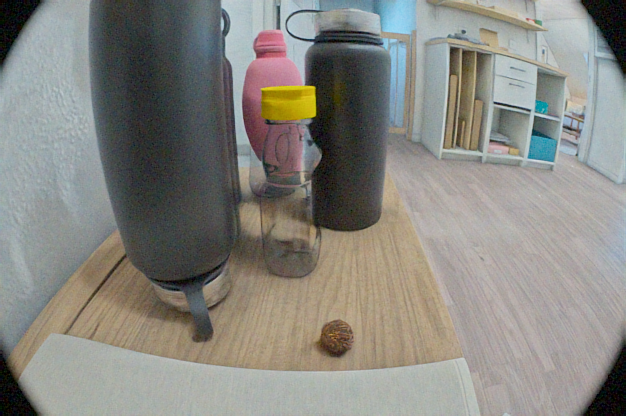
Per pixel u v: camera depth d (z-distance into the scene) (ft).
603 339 1.762
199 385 0.483
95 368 0.467
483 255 3.369
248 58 5.852
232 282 0.842
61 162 0.793
